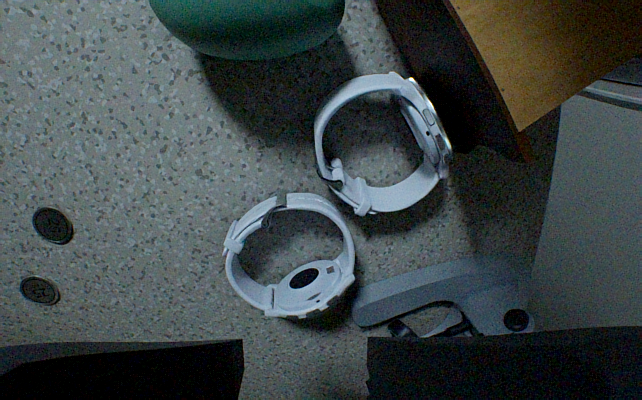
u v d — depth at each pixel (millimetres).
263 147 178
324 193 197
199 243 193
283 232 202
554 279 719
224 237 195
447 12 104
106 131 155
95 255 181
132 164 165
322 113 155
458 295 239
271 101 168
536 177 228
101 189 166
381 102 181
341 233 211
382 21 162
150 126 159
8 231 162
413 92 143
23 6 123
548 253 732
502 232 243
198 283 205
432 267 238
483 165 213
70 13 128
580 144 581
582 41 106
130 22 136
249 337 233
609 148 513
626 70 522
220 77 158
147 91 152
